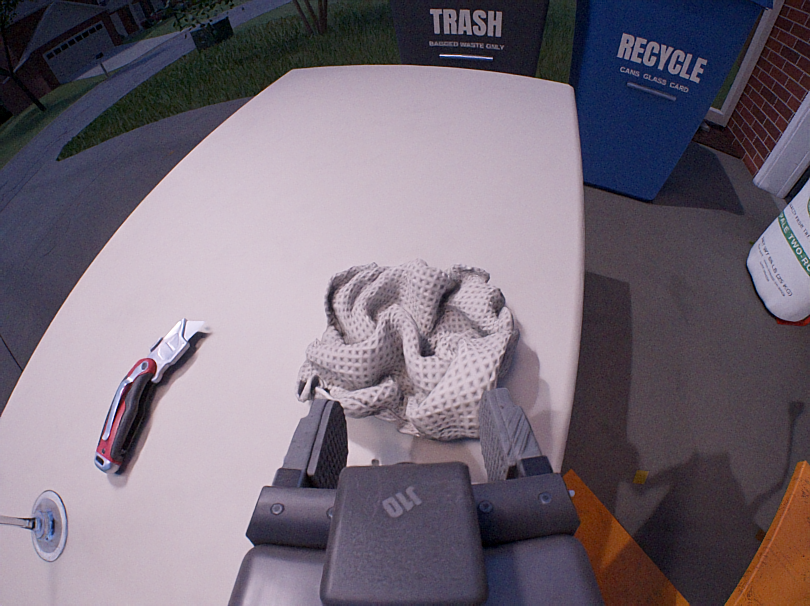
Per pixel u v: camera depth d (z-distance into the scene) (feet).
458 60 3.493
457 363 0.582
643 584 1.874
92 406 0.795
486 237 0.974
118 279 1.083
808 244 2.231
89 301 1.045
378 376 0.705
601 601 0.169
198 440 0.728
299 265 0.991
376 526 0.197
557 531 0.237
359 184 1.169
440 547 0.179
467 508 0.204
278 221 1.113
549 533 0.238
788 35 2.715
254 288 0.965
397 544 0.184
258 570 0.218
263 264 1.012
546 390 0.717
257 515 0.273
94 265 1.163
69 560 0.529
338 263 0.978
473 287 0.765
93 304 1.032
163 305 0.976
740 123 4.763
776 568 0.399
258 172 1.307
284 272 0.984
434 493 0.219
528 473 0.314
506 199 1.056
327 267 0.974
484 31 3.064
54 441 0.732
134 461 0.699
